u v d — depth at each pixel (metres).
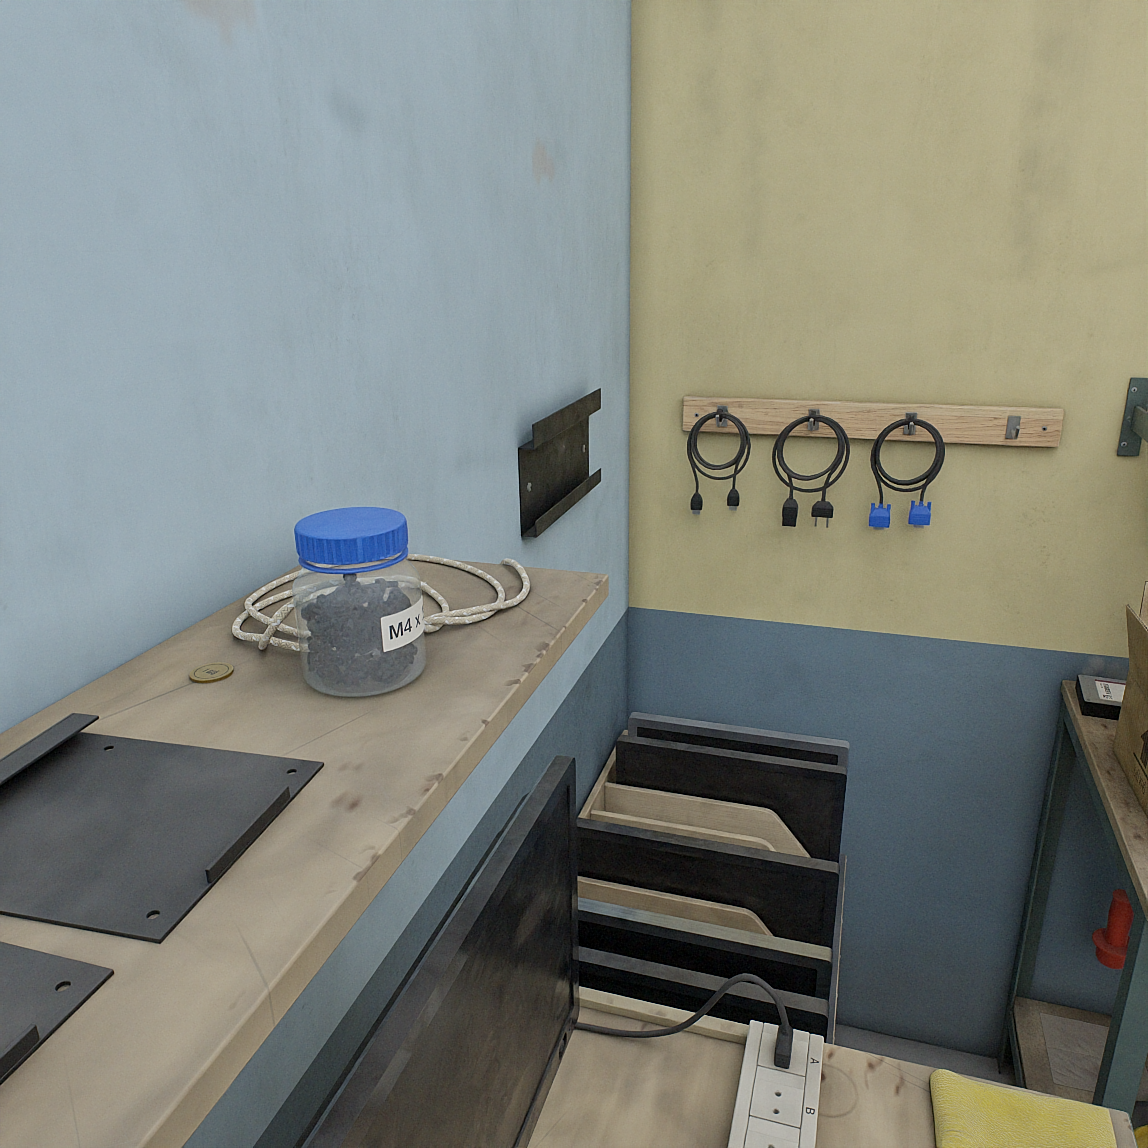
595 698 1.626
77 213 0.500
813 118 1.434
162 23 0.545
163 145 0.555
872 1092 0.890
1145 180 1.331
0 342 0.463
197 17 0.572
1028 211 1.387
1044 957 1.774
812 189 1.467
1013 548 1.549
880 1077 0.906
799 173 1.465
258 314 0.653
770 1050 0.897
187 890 0.356
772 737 1.650
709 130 1.485
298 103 0.675
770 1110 0.835
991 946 1.801
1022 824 1.701
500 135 1.024
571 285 1.302
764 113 1.452
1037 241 1.396
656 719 1.717
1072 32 1.301
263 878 0.365
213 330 0.610
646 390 1.653
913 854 1.788
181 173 0.571
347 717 0.488
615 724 1.786
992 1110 0.857
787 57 1.418
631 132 1.521
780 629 1.722
